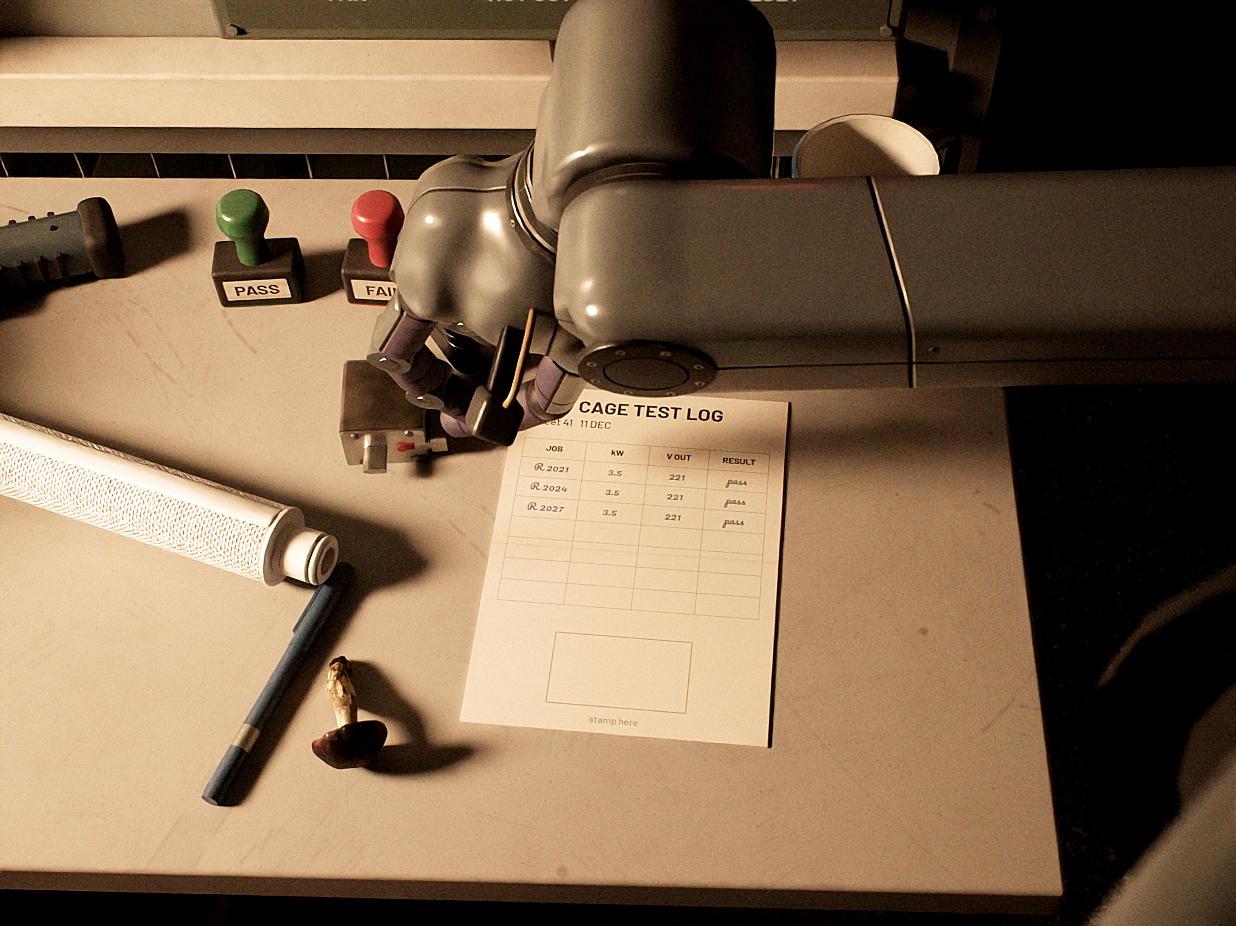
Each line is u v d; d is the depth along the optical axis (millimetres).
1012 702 828
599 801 804
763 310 551
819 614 860
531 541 890
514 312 699
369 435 902
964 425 927
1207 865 116
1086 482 1944
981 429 925
